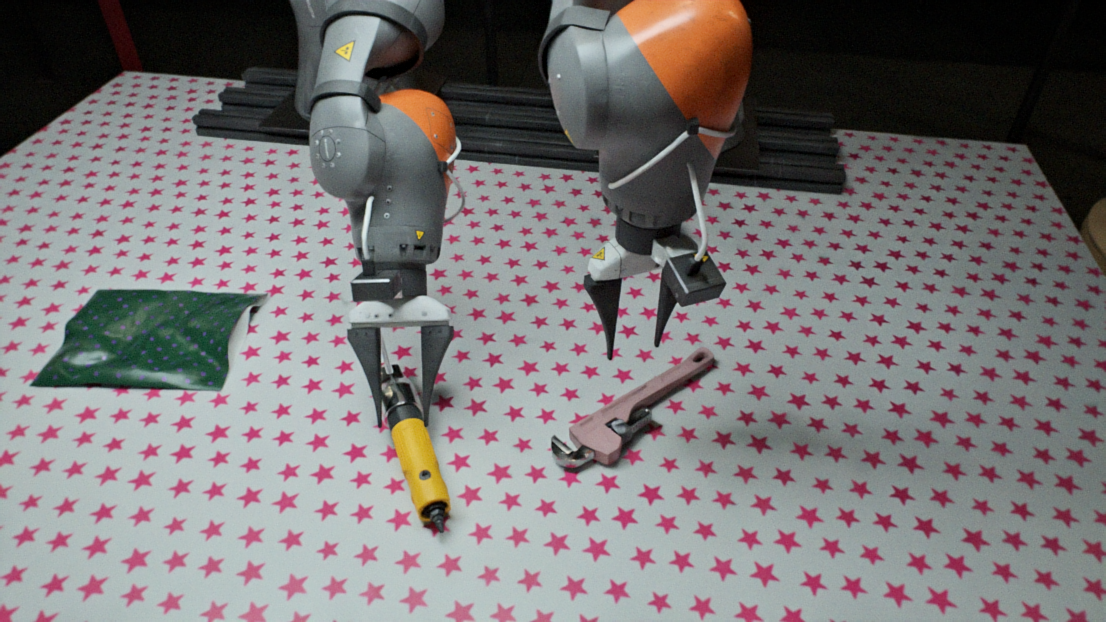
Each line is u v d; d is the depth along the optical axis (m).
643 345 1.052
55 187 1.346
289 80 1.605
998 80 3.902
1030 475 0.890
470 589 0.777
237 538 0.819
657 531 0.830
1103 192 3.095
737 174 1.360
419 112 0.854
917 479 0.885
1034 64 4.060
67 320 1.081
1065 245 1.238
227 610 0.757
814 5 4.708
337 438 0.924
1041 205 1.328
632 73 0.609
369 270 0.801
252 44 4.176
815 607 0.765
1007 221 1.289
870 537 0.826
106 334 1.041
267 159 1.425
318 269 1.174
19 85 3.769
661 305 0.833
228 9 4.578
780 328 1.080
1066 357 1.040
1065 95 3.777
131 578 0.783
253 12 4.543
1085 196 3.071
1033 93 3.122
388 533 0.825
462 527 0.832
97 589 0.773
